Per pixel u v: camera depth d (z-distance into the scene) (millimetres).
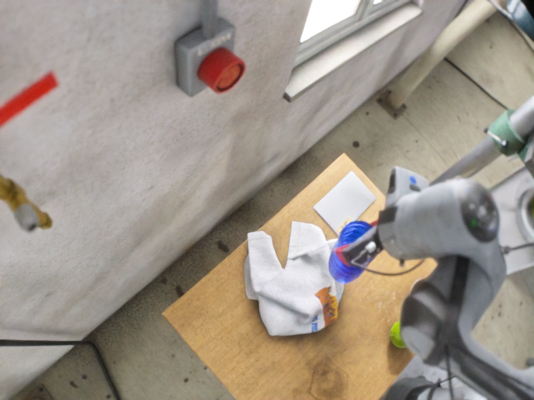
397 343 692
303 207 809
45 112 394
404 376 848
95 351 1488
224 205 1423
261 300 735
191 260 1600
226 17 470
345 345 734
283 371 724
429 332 326
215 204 1315
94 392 1464
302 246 776
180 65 482
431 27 1474
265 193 1670
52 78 264
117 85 450
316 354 731
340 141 1738
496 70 1956
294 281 737
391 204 443
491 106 1846
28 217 377
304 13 594
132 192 756
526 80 1968
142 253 1157
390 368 717
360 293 761
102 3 312
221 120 773
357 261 516
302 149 1626
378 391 705
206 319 754
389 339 733
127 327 1533
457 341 306
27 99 265
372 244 501
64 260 772
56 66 346
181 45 441
